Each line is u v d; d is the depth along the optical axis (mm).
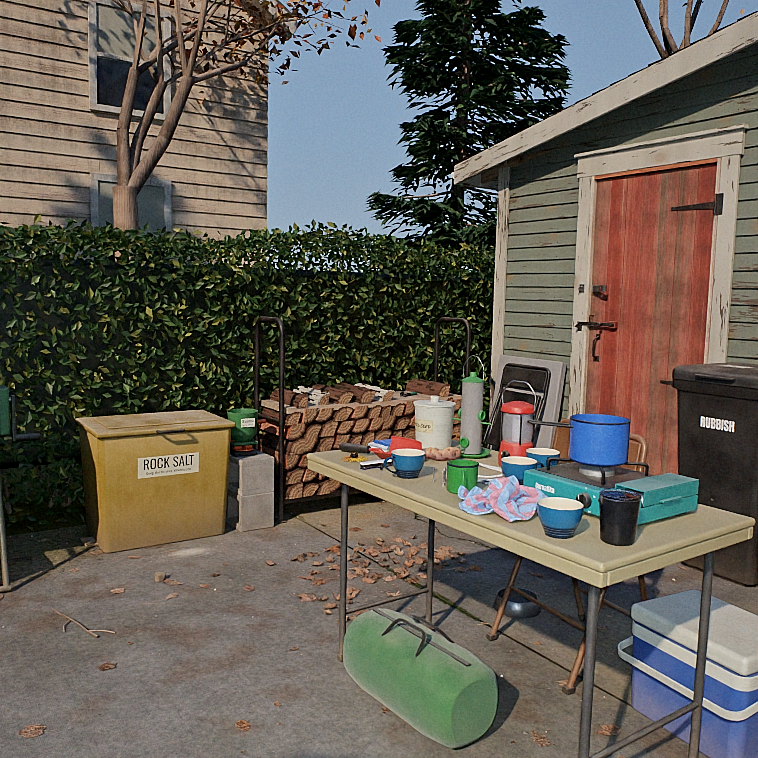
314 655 2549
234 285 4386
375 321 4892
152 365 4081
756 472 3130
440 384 4624
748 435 3140
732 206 3740
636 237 4256
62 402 3817
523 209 5011
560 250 4747
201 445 3660
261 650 2575
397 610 2933
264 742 2044
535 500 1821
